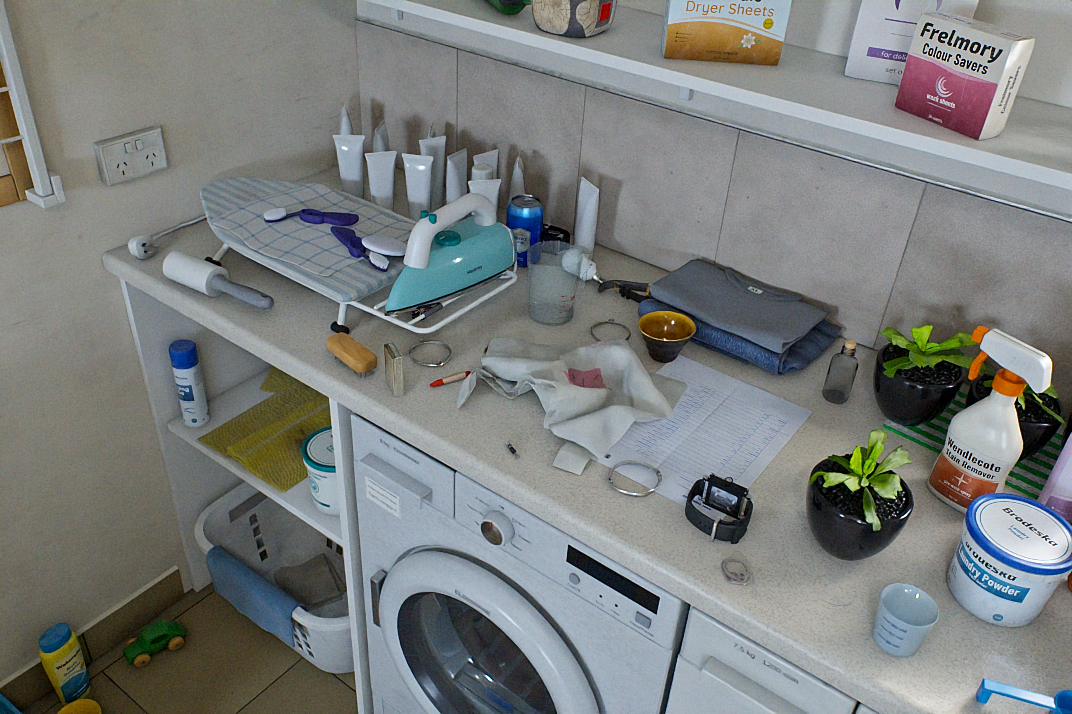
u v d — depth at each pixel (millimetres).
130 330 1732
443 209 1370
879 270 1431
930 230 1356
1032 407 1224
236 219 1574
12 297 1521
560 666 1306
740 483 1206
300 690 1936
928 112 1110
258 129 1794
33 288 1544
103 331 1685
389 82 1902
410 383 1350
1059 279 1278
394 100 1916
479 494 1293
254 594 1836
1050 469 1262
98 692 1907
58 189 1449
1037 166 1012
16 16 1362
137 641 1970
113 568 1926
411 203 1709
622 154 1628
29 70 1405
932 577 1089
